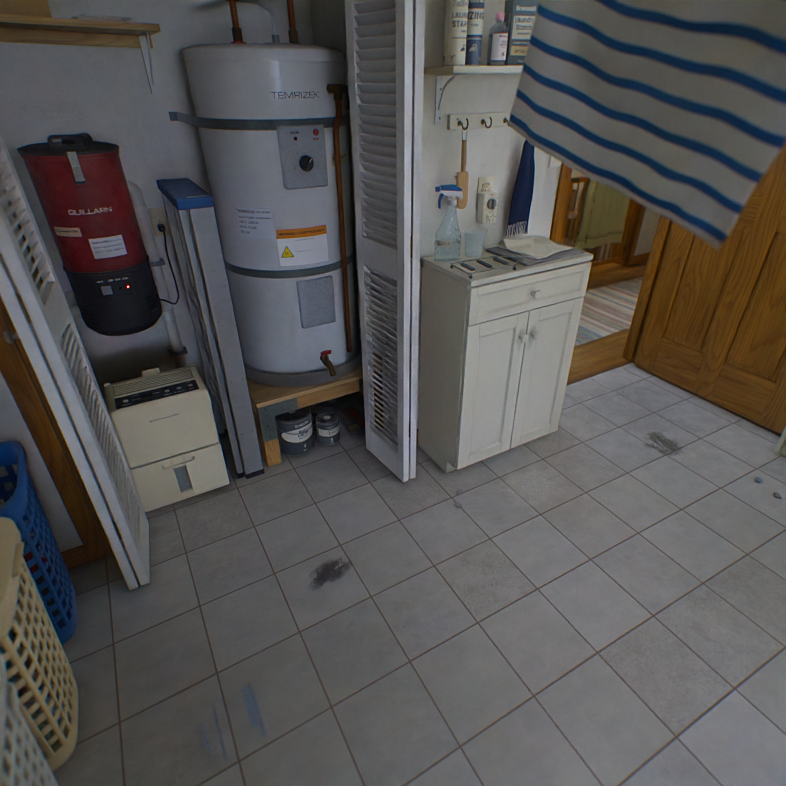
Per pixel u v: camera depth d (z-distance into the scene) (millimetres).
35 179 1739
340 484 2170
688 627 1606
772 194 2210
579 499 2084
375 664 1506
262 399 2121
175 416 1872
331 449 2376
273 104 1684
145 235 2165
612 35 961
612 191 4139
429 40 1601
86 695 1448
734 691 1445
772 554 1849
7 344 1402
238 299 2115
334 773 1278
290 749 1323
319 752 1316
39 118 1883
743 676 1480
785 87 741
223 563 1823
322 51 1695
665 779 1269
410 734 1349
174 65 2002
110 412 1763
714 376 2630
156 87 1988
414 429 2039
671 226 2661
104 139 1999
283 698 1428
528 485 2157
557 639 1570
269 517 2010
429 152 1769
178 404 1857
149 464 1913
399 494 2114
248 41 2084
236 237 1944
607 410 2640
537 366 2093
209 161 1859
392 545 1884
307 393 2189
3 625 1044
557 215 2177
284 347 2143
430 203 1862
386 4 1378
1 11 1558
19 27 1712
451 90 1708
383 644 1558
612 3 947
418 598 1693
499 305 1824
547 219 2180
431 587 1728
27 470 1491
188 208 1610
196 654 1540
